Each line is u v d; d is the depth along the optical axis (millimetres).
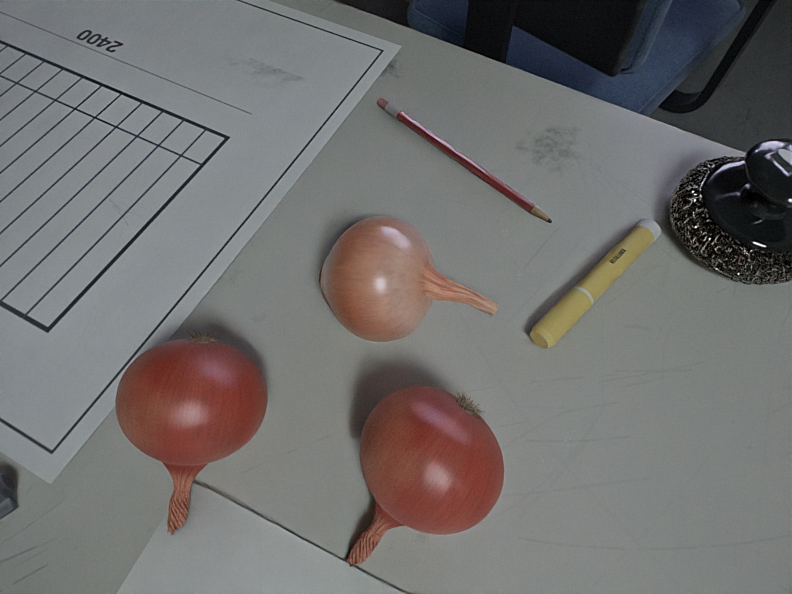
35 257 370
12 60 469
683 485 297
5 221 385
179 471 274
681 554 280
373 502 293
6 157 415
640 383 326
